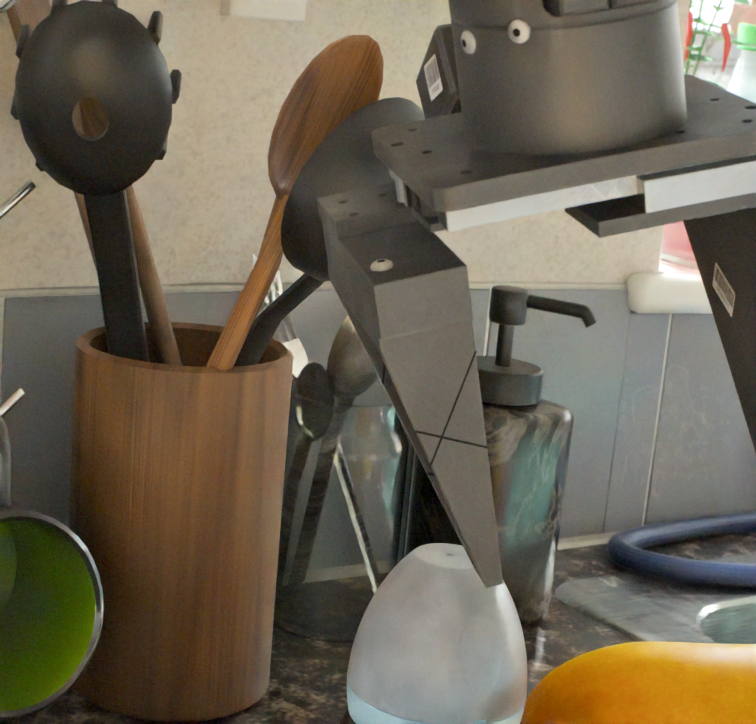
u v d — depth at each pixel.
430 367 0.397
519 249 0.914
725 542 1.041
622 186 0.389
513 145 0.390
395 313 0.386
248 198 0.802
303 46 0.793
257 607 0.698
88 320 0.761
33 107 0.550
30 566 0.679
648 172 0.383
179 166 0.773
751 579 0.940
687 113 0.408
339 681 0.755
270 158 0.603
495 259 0.906
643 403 0.999
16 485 0.765
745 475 1.078
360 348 0.736
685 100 0.403
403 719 0.539
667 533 1.013
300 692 0.738
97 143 0.559
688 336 1.006
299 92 0.599
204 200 0.787
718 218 0.439
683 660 0.583
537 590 0.848
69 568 0.640
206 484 0.660
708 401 1.034
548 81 0.377
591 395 0.971
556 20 0.370
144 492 0.657
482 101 0.392
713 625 0.911
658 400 1.007
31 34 0.543
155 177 0.768
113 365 0.648
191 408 0.648
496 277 0.911
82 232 0.754
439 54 0.455
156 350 0.723
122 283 0.628
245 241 0.808
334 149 0.571
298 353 0.814
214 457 0.657
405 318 0.387
